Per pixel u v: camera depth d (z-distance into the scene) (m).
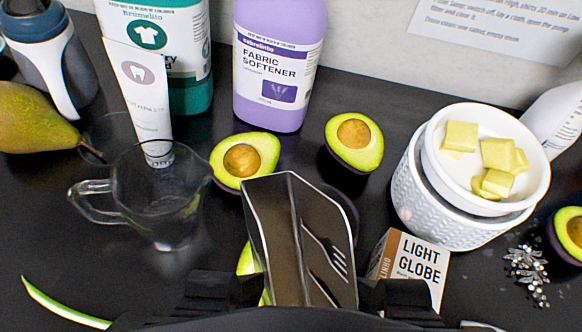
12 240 0.415
